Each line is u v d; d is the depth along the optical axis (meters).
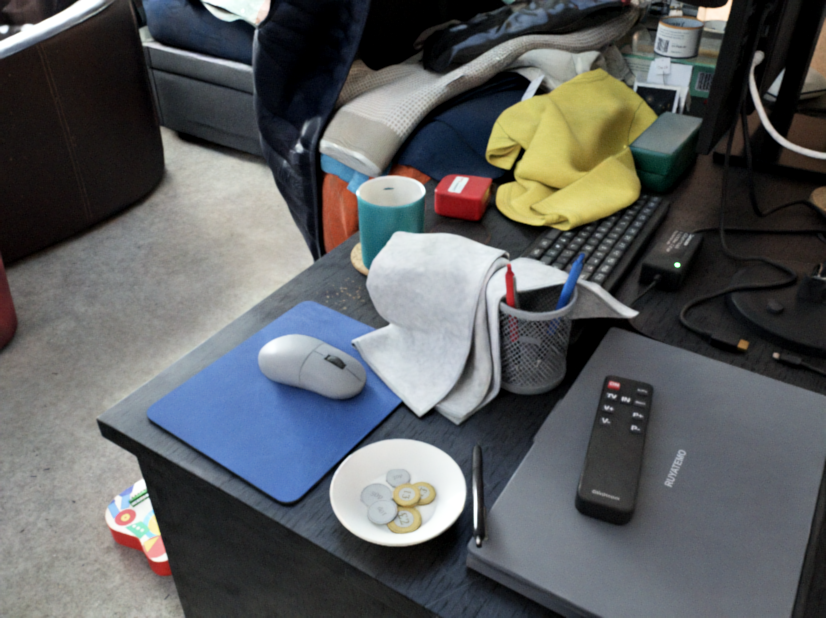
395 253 0.761
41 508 1.536
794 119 1.260
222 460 0.651
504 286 0.696
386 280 0.747
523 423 0.694
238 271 2.262
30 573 1.413
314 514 0.609
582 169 1.064
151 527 1.437
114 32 2.298
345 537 0.590
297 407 0.705
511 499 0.594
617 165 1.006
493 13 1.405
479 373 0.716
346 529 0.597
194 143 3.038
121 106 2.385
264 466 0.645
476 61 1.225
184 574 0.834
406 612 0.559
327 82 1.300
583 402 0.686
